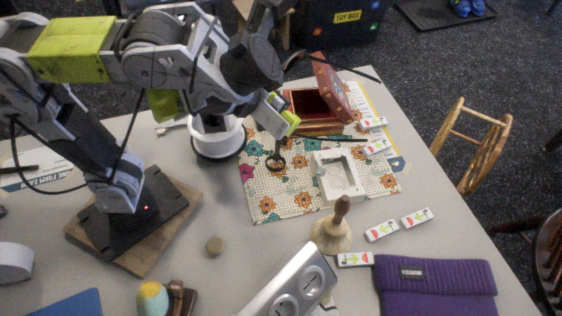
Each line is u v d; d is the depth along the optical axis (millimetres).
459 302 614
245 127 857
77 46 364
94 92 1950
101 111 1870
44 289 635
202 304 624
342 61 2128
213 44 401
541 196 1609
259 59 374
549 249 987
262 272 659
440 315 602
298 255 600
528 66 2128
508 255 1447
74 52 358
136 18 394
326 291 622
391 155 817
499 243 1476
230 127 745
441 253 684
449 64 2127
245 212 729
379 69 2091
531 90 2008
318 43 2124
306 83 951
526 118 1884
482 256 682
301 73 2061
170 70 359
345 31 2105
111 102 1909
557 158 1734
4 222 708
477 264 647
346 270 663
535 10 2475
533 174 1678
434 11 2429
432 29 2307
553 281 937
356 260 661
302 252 603
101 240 666
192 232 702
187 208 717
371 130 859
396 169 795
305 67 2092
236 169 789
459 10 2380
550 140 1731
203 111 418
